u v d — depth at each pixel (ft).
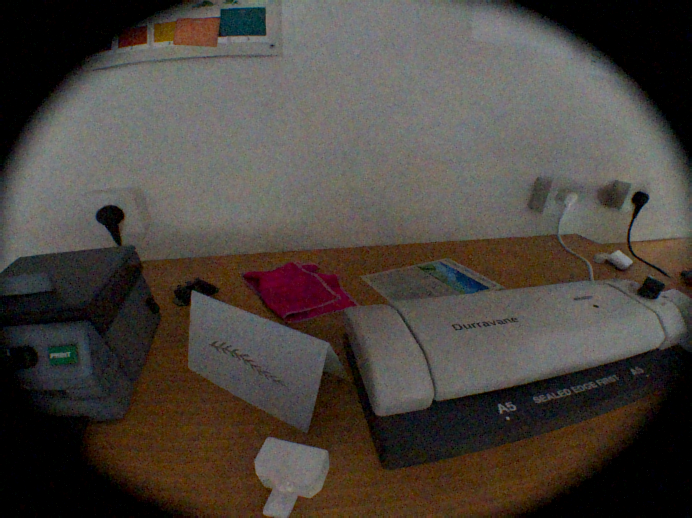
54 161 1.383
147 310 1.087
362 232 1.972
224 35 1.203
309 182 1.724
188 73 1.304
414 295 1.440
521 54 1.495
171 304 1.351
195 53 1.228
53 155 1.365
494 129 1.731
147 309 1.089
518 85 1.598
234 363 0.879
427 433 0.660
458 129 1.697
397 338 0.791
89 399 0.693
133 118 1.365
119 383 0.783
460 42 1.422
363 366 0.760
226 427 0.794
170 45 1.183
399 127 1.637
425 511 0.588
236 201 1.710
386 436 0.657
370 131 1.623
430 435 0.655
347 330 0.950
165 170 1.540
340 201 1.823
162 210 1.656
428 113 1.618
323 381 0.962
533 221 2.176
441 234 2.093
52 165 1.391
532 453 0.711
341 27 1.305
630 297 0.983
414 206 1.933
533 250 1.963
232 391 0.903
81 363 0.660
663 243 2.464
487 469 0.680
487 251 1.939
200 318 0.922
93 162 1.437
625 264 1.661
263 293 1.381
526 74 1.566
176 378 0.952
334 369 0.915
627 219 2.355
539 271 1.683
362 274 1.636
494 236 2.188
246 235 1.838
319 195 1.779
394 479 0.667
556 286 1.086
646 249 2.318
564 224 2.250
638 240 2.535
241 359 0.863
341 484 0.655
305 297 1.393
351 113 1.553
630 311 0.893
